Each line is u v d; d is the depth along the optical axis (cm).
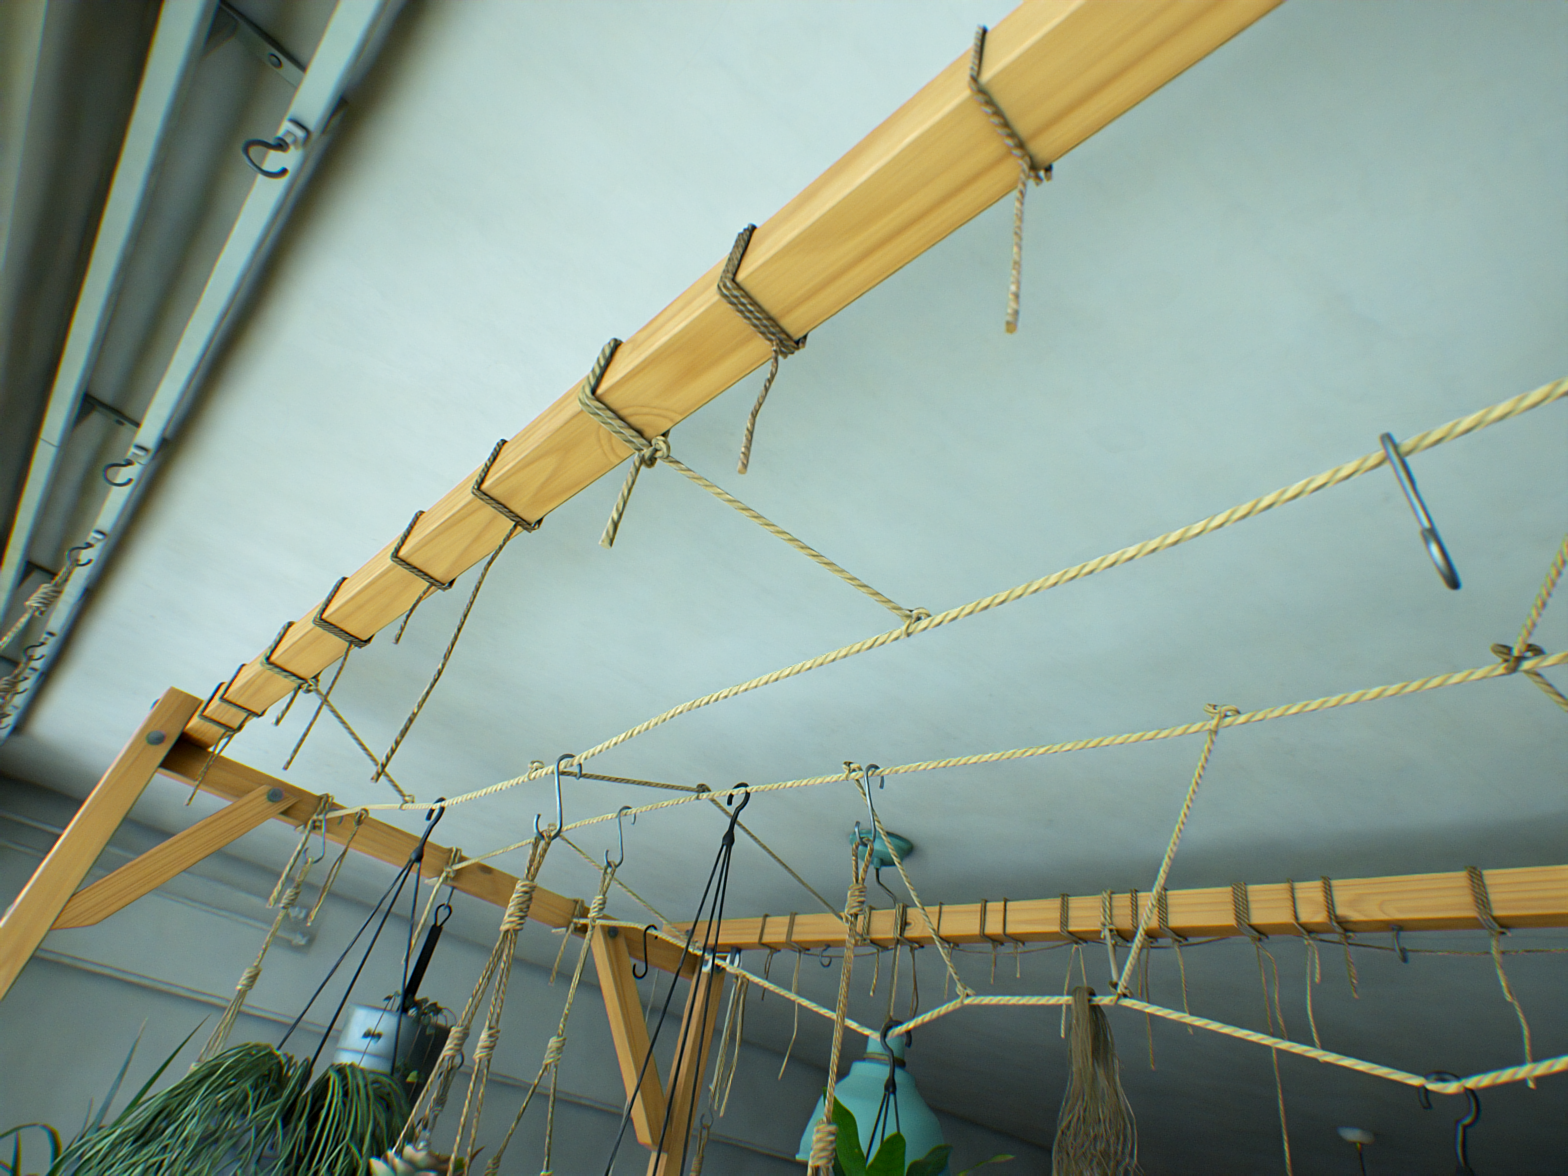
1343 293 50.8
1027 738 102.5
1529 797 91.4
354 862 232.7
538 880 208.3
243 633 122.8
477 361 69.5
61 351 78.9
